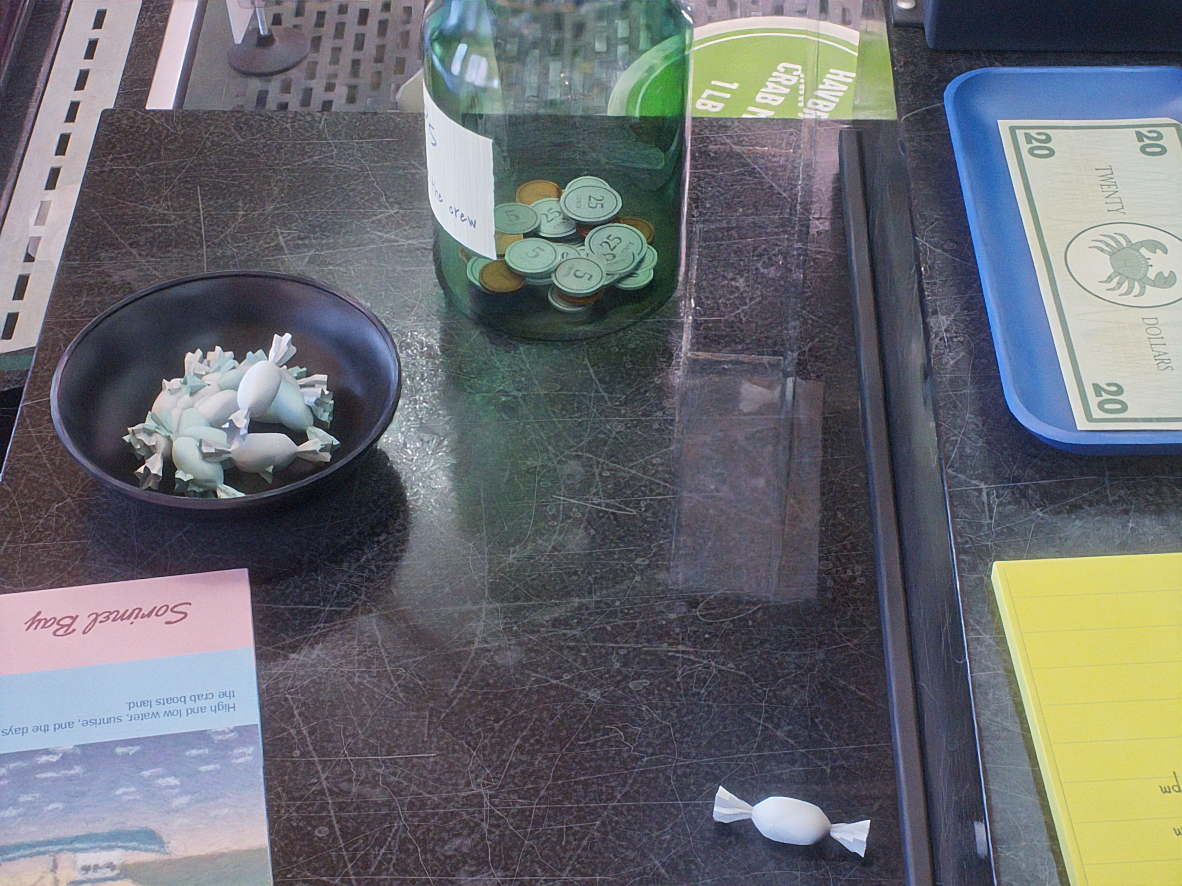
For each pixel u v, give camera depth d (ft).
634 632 2.727
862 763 2.593
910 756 2.532
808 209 3.283
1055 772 2.074
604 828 2.529
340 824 2.531
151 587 2.765
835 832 2.491
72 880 2.471
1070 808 2.045
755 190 3.313
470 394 3.013
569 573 2.793
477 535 2.836
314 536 2.834
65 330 3.097
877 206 3.070
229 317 3.009
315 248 3.219
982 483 2.361
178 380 2.903
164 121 3.423
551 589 2.774
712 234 3.244
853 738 2.618
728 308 3.134
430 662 2.694
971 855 2.185
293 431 2.949
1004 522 2.323
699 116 3.438
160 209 3.278
